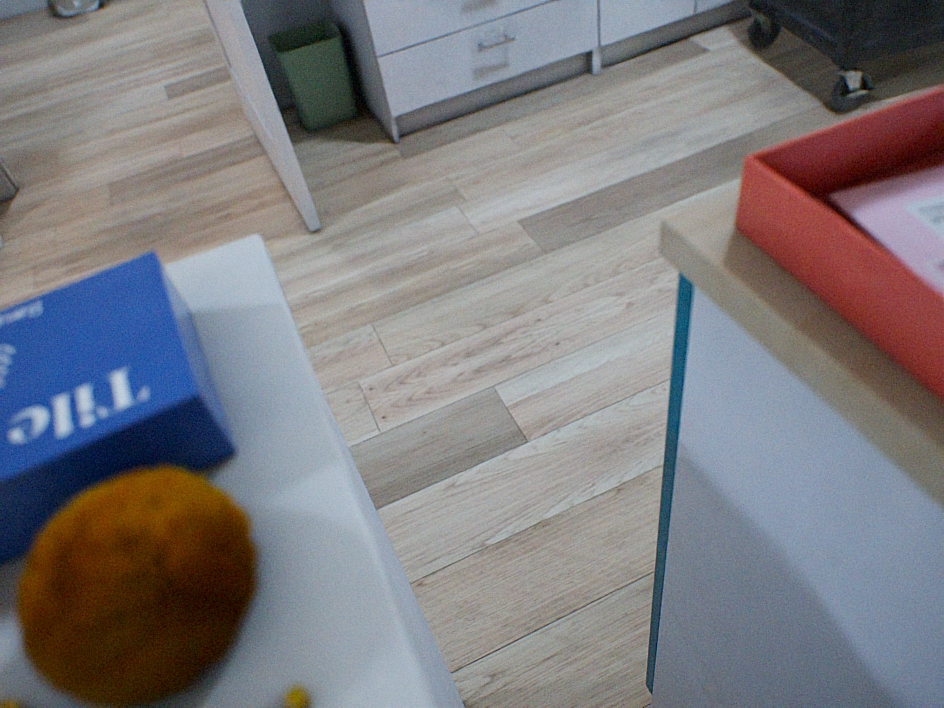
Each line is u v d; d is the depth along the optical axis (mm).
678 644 788
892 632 401
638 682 1107
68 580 255
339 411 1604
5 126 3068
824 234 362
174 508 284
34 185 2630
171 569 267
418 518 1375
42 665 265
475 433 1502
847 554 413
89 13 4059
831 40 2074
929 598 360
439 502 1394
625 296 1731
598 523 1310
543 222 1995
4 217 2491
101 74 3341
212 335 440
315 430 372
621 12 2451
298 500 342
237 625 293
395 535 1357
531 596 1231
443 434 1513
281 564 319
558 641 1170
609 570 1243
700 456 547
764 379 423
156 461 346
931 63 2286
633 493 1344
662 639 839
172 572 267
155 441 338
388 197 2209
